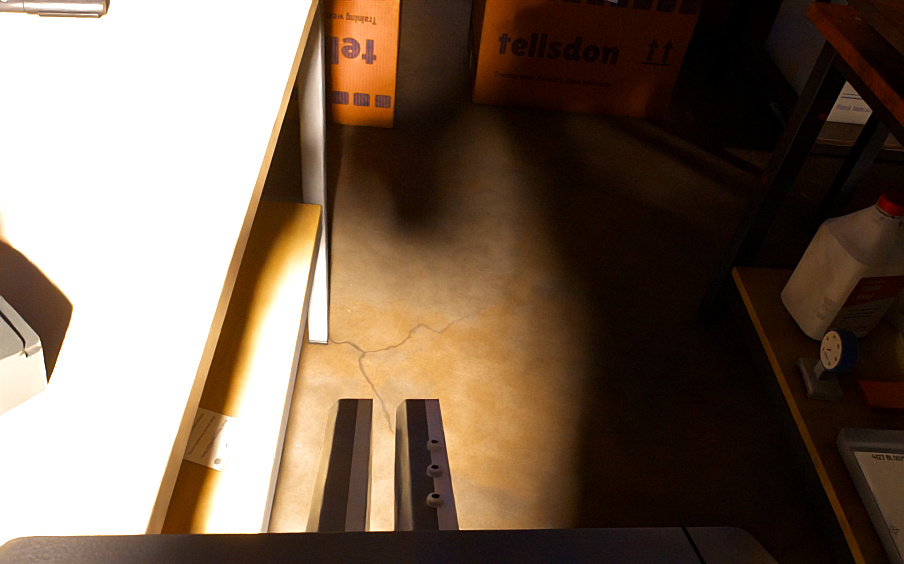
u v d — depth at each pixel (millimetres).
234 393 807
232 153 406
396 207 1589
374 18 1626
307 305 971
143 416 276
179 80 456
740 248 1279
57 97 428
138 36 492
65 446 263
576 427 1209
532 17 1792
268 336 873
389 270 1439
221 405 794
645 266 1533
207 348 311
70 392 280
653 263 1543
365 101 1767
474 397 1232
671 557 88
